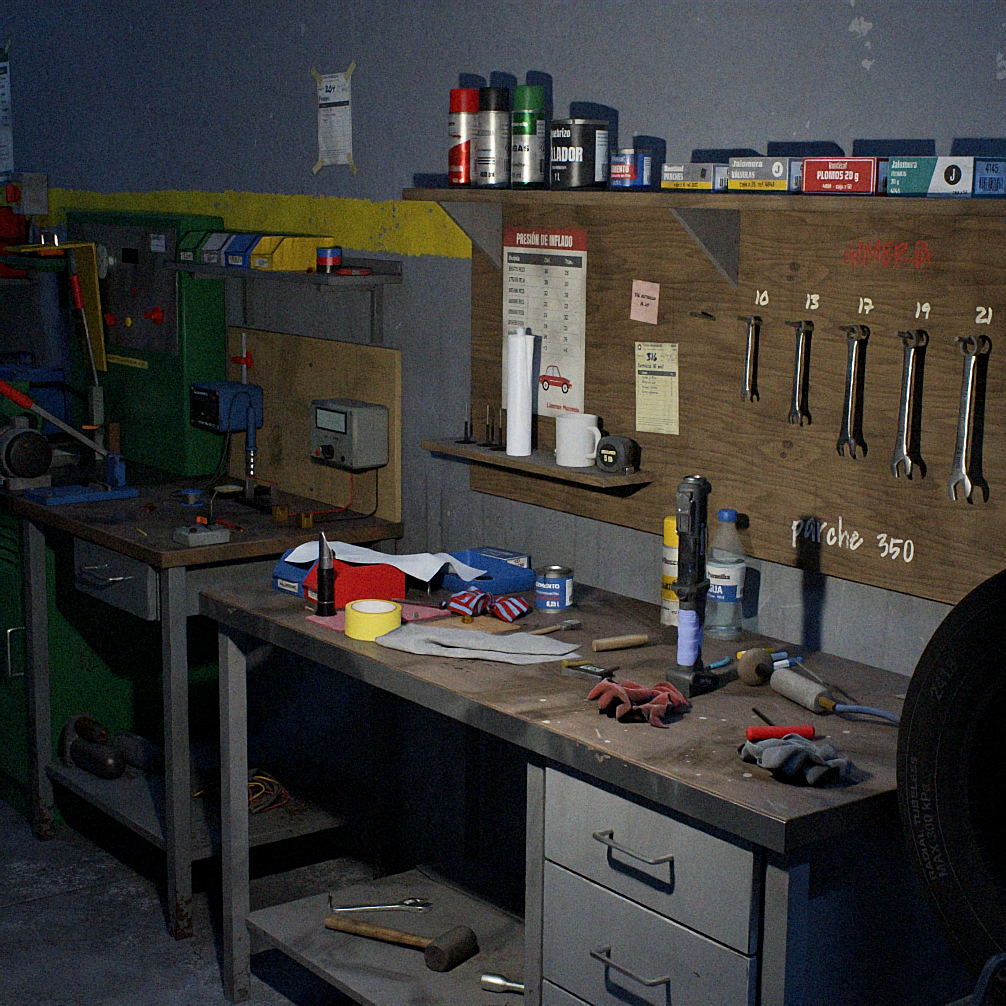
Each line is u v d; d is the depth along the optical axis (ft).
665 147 11.074
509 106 12.263
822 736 8.779
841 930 8.261
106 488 14.625
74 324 17.211
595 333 11.662
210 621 16.036
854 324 9.904
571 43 11.684
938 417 9.503
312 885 14.199
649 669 9.949
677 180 10.335
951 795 7.317
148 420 16.160
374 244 13.747
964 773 7.278
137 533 13.230
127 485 15.338
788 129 10.250
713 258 10.453
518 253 12.220
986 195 8.797
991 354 9.193
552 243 11.920
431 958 11.303
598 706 9.236
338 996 12.277
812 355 10.174
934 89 9.407
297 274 13.420
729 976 8.105
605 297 11.549
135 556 12.911
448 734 13.590
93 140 17.487
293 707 15.435
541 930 9.277
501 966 11.393
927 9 9.393
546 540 12.402
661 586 11.497
